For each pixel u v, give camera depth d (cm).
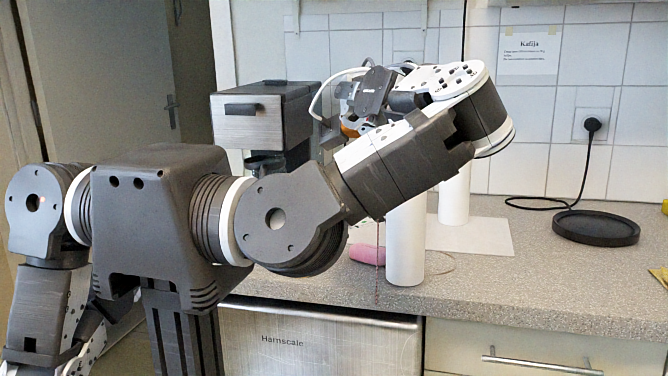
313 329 97.1
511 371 93.3
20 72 181.8
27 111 185.6
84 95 204.0
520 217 124.6
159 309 58.0
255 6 143.7
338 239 52.0
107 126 217.5
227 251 50.2
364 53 139.2
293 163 127.9
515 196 140.3
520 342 91.1
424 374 98.4
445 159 47.3
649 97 124.6
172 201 49.2
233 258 50.9
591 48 124.6
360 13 136.2
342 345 96.4
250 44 147.4
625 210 127.4
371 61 69.3
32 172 57.6
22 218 57.8
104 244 53.5
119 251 53.1
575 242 109.3
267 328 99.8
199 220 50.2
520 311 85.0
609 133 129.4
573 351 89.0
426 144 46.3
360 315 95.1
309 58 143.6
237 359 104.2
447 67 51.1
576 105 129.4
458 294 89.1
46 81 185.9
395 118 55.2
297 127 113.4
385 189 48.4
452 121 46.4
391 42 136.4
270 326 99.5
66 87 195.0
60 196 56.2
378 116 60.5
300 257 46.7
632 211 126.6
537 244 108.8
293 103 109.9
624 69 124.3
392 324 92.6
